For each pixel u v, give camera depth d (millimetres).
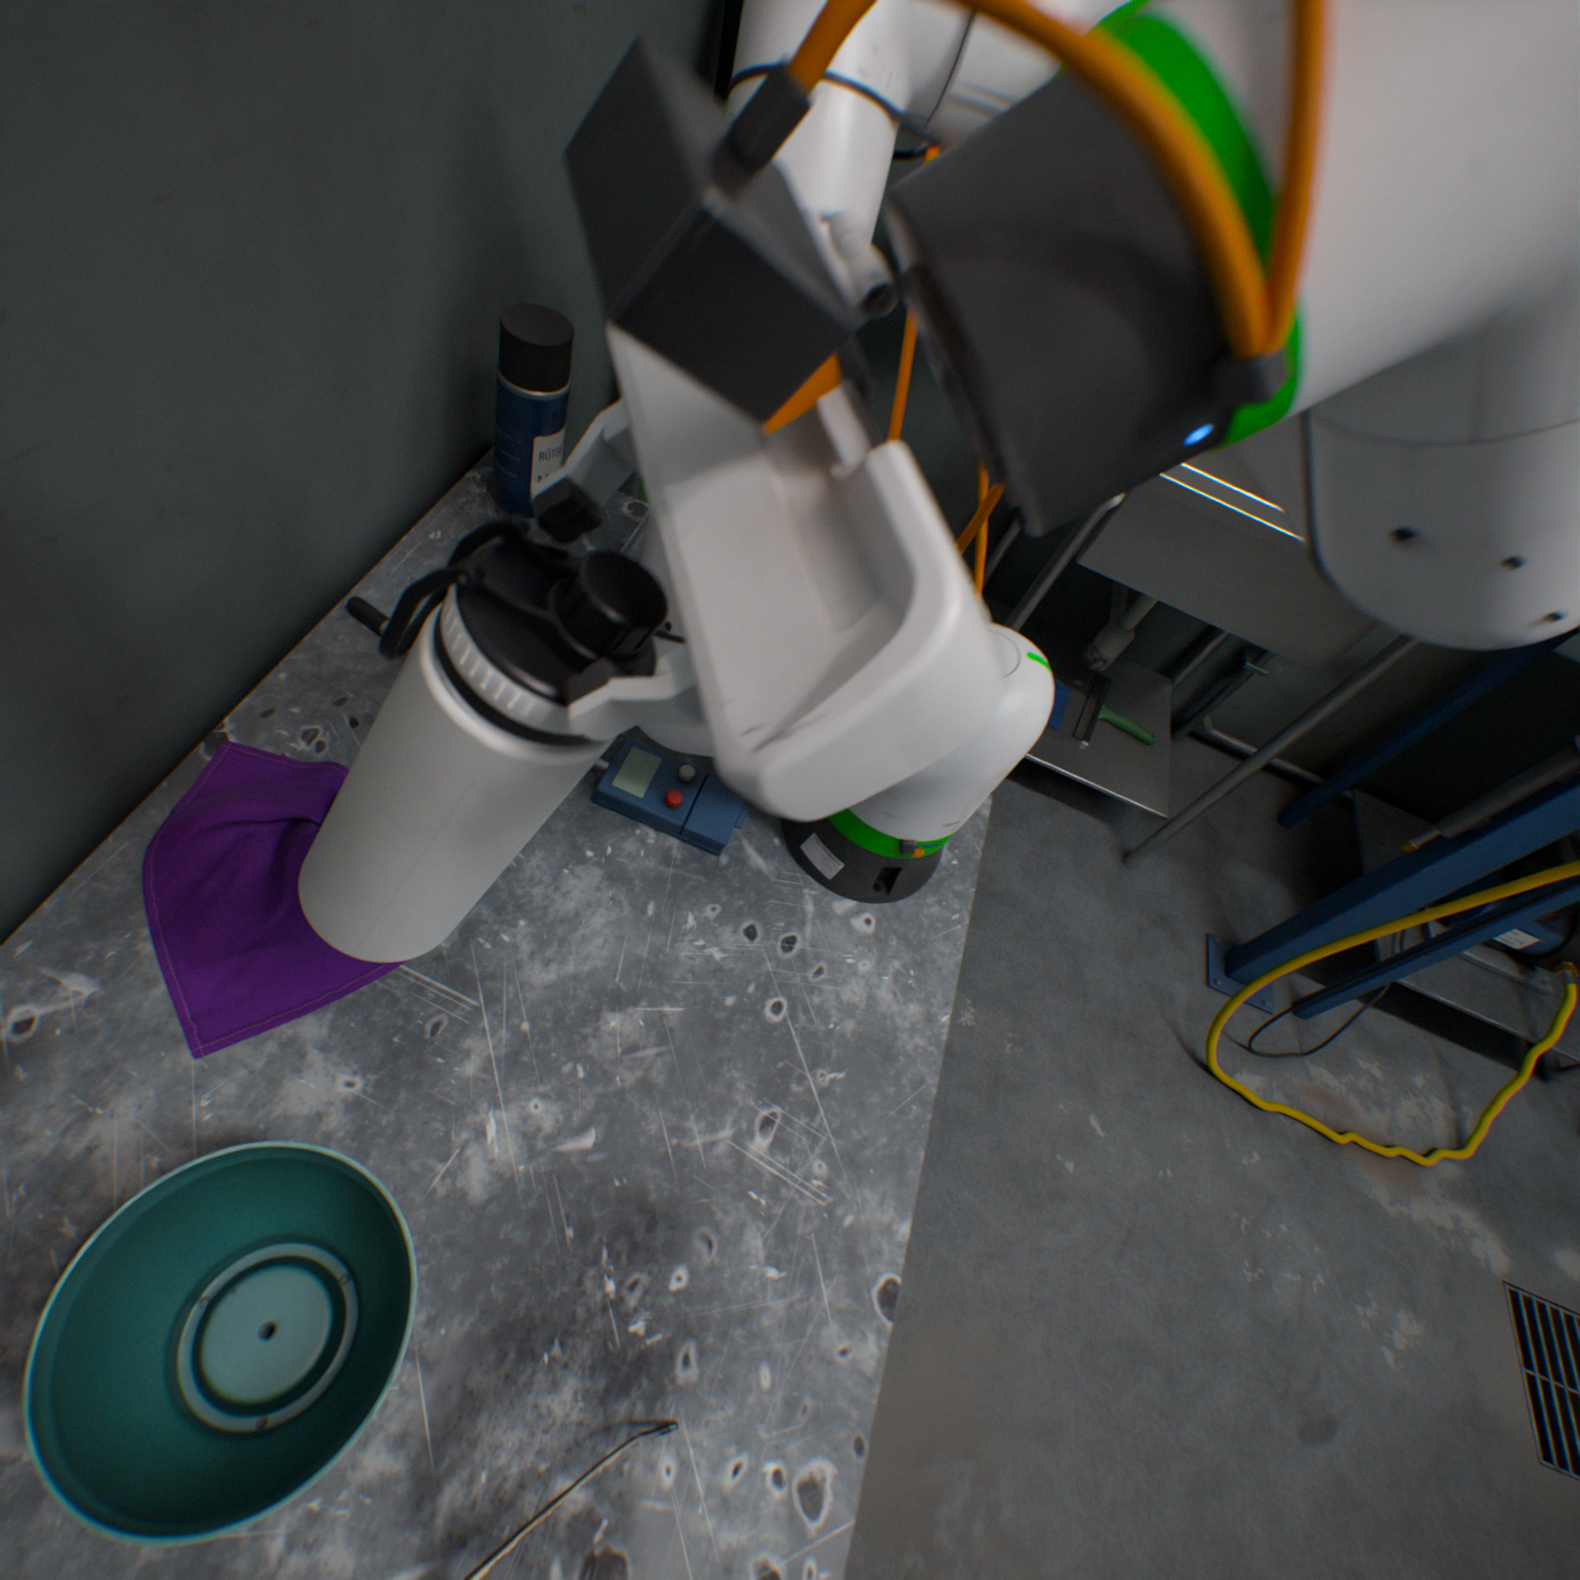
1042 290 194
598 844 733
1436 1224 1774
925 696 205
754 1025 683
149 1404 453
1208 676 2273
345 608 796
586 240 185
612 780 744
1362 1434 1504
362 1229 508
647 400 276
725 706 221
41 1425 387
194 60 450
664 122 171
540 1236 565
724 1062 661
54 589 507
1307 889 2209
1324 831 2351
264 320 575
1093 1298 1505
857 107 494
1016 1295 1473
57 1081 540
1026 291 194
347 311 651
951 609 195
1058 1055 1749
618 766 753
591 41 824
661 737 605
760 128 184
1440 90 170
